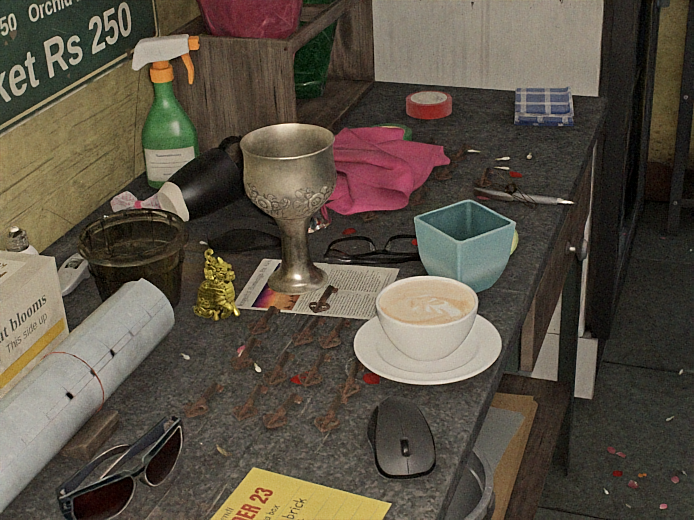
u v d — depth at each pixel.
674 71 3.172
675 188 3.084
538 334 1.484
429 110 1.811
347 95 1.906
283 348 1.197
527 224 1.446
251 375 1.152
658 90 3.213
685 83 2.940
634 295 2.855
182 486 0.993
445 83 2.168
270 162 1.207
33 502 0.981
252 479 0.996
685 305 2.797
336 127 1.806
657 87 3.210
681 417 2.371
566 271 1.694
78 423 1.035
